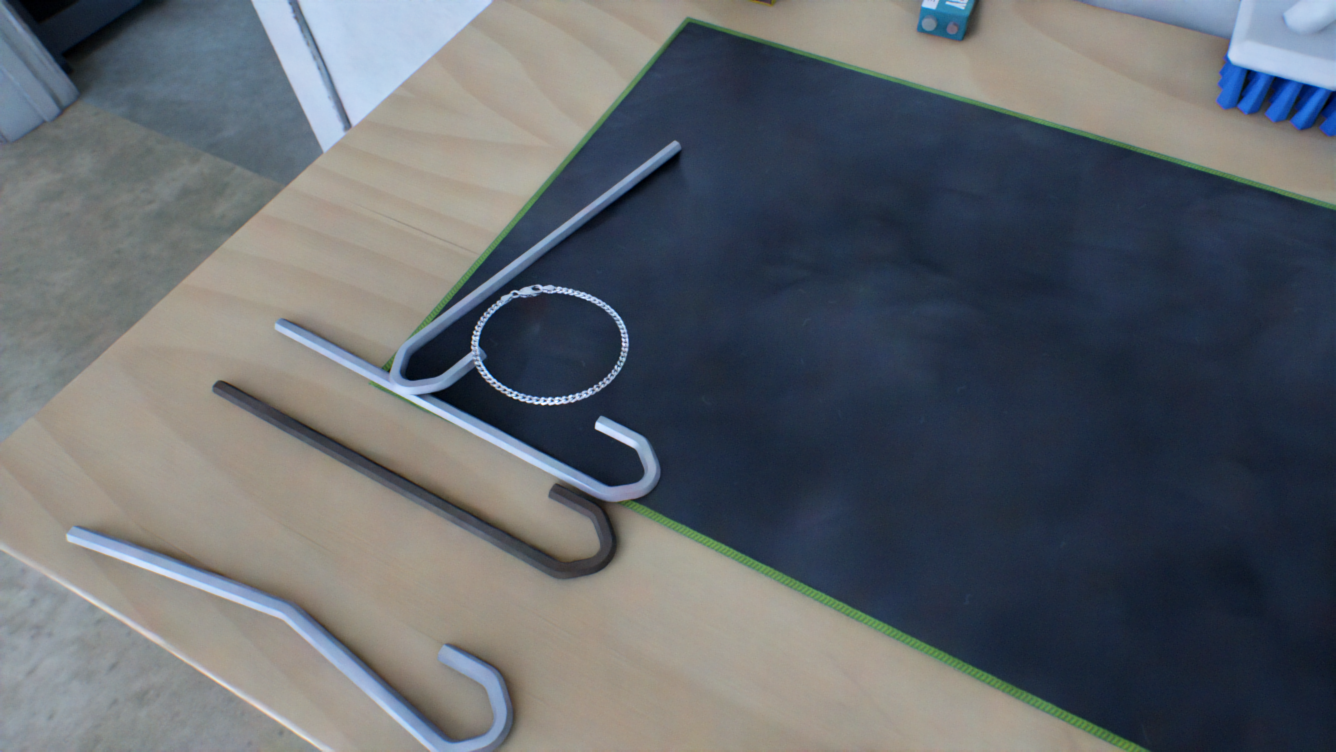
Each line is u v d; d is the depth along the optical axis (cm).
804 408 34.8
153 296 142.0
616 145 44.2
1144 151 43.3
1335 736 27.5
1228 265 38.9
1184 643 29.2
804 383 35.5
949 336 36.8
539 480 33.2
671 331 37.1
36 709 104.8
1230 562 30.8
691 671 29.0
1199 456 33.3
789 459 33.4
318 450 34.1
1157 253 39.3
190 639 29.8
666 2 51.7
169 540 32.0
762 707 28.3
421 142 44.7
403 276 39.4
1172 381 35.3
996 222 40.6
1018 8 50.7
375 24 87.0
